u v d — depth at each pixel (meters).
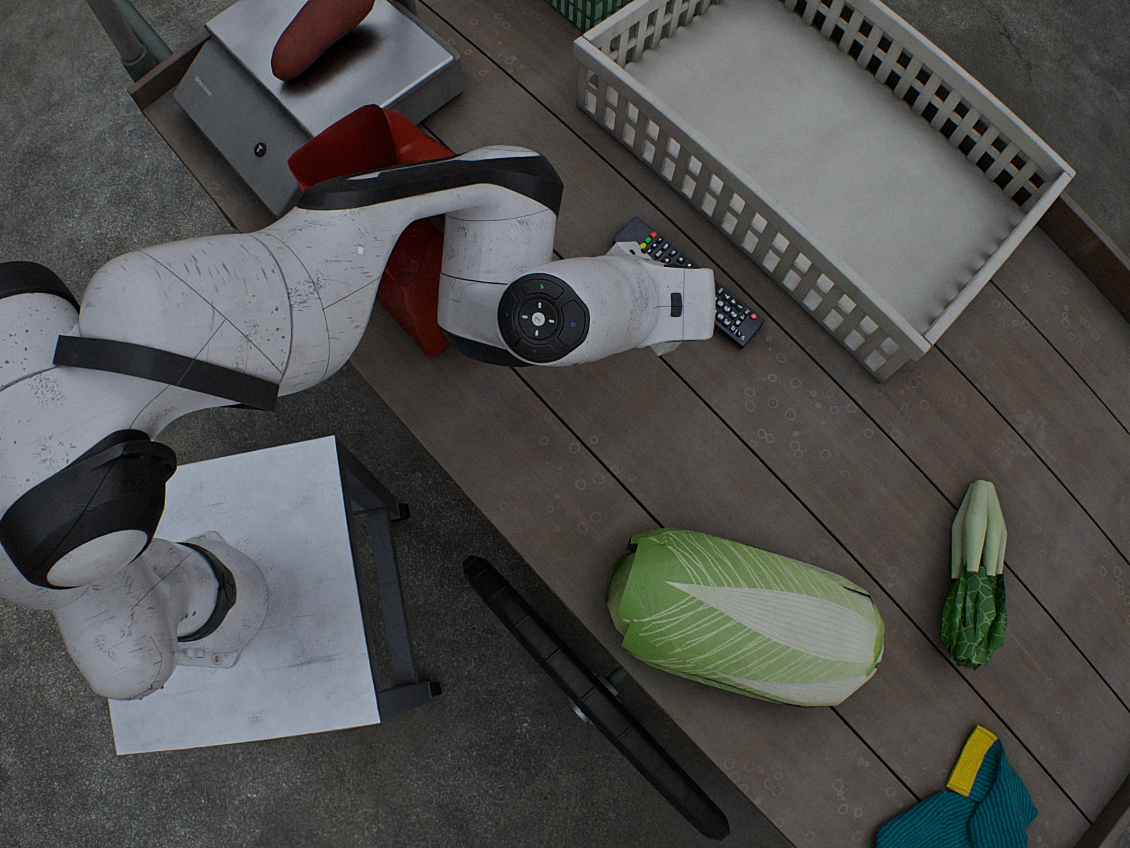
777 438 0.933
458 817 1.488
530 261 0.682
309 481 1.094
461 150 1.029
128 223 1.825
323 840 1.469
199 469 1.096
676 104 1.039
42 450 0.410
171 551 0.841
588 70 0.964
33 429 0.411
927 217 1.002
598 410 0.939
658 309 0.724
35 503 0.400
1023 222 0.872
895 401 0.946
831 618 0.750
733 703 0.853
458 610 1.598
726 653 0.753
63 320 0.458
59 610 0.672
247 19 0.966
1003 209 1.010
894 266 0.981
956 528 0.894
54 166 1.874
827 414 0.941
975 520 0.864
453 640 1.582
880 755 0.837
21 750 1.489
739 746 0.840
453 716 1.542
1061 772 0.826
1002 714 0.847
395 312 0.927
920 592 0.886
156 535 1.070
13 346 0.424
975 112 0.957
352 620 1.045
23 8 2.039
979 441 0.934
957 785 0.818
